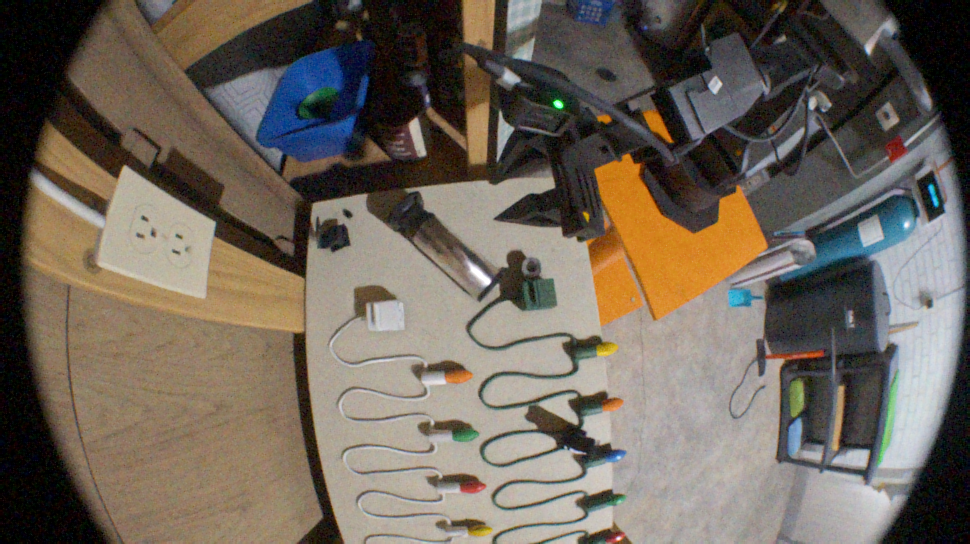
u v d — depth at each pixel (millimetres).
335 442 352
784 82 132
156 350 152
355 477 340
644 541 963
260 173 394
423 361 388
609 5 1668
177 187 231
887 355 398
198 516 114
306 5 729
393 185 711
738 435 1120
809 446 956
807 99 149
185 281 139
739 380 1205
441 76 683
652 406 1169
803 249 972
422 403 378
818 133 639
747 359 1236
